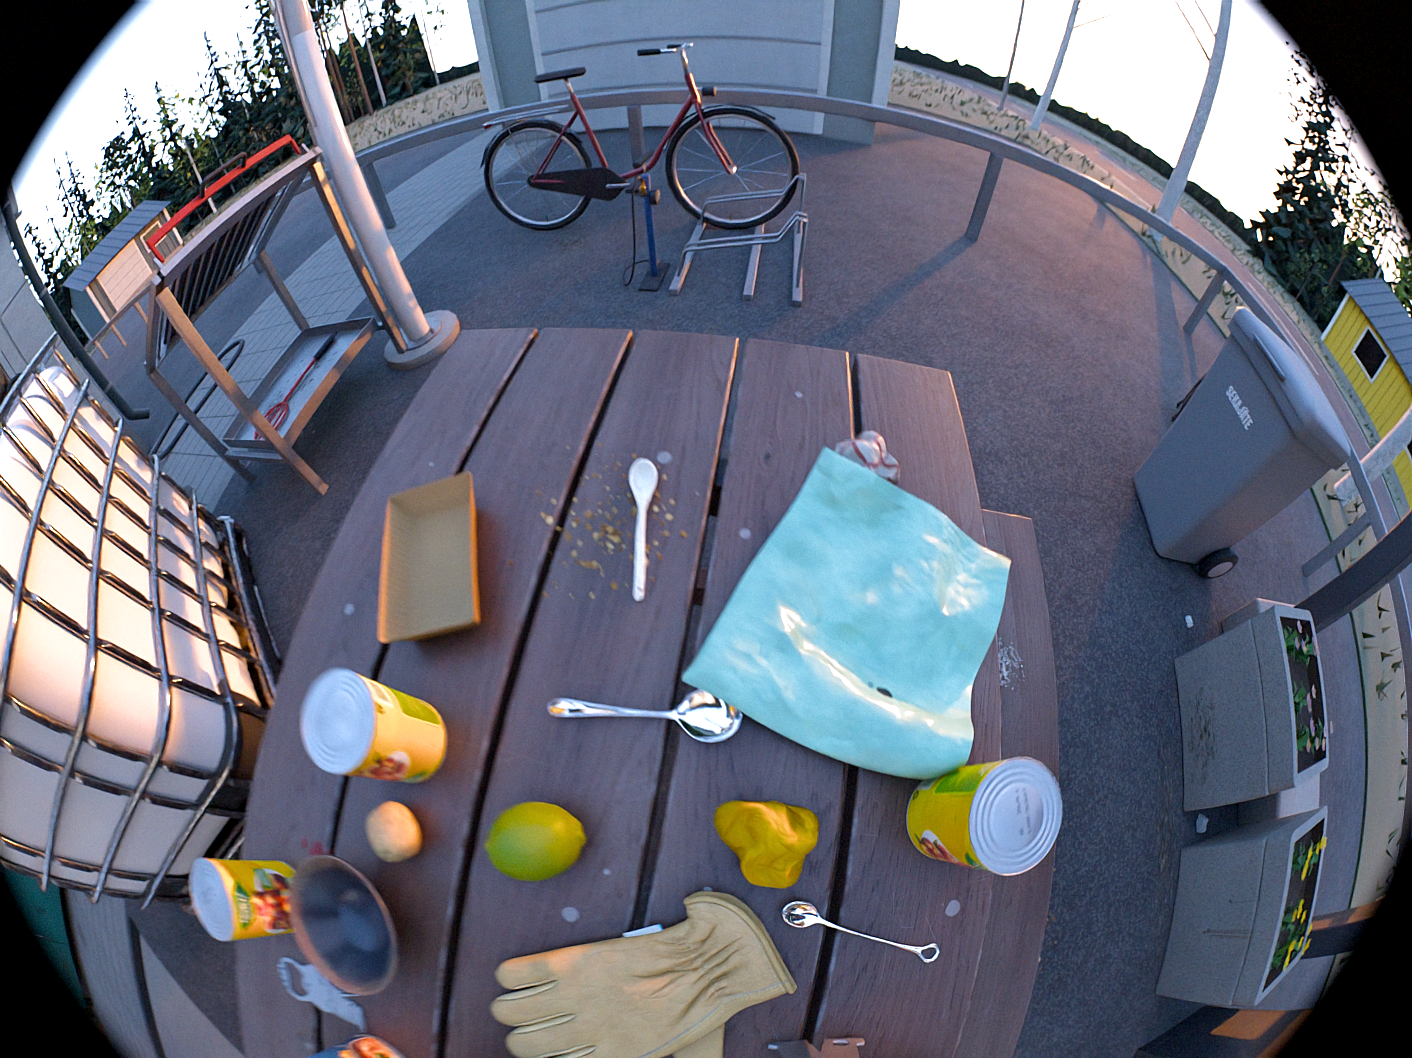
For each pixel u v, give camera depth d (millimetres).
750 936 248
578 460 480
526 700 357
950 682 351
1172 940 507
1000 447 1403
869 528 424
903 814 304
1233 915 337
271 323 2189
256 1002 159
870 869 284
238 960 183
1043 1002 563
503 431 503
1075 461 1378
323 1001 190
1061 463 1372
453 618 386
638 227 2218
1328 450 420
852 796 323
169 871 458
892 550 409
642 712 345
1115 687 975
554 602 400
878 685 351
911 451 475
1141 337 1894
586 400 521
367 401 1612
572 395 526
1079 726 938
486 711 352
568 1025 209
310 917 213
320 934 209
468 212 2619
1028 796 217
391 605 370
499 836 253
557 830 264
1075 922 668
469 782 322
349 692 259
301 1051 142
